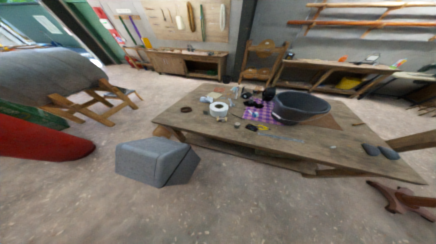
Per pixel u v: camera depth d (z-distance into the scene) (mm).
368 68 2032
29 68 960
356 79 2533
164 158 530
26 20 7199
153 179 559
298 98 811
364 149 647
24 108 1316
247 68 3023
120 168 599
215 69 3342
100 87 1576
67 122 1719
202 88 1278
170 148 645
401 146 780
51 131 999
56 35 7630
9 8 6750
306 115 629
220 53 2729
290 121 733
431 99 2202
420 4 1522
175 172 697
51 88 1079
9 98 1051
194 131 738
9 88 873
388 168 558
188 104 991
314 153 617
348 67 2102
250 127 729
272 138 697
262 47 2290
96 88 1602
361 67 2048
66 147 1072
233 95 1156
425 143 693
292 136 715
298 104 837
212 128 753
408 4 1546
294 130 761
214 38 2730
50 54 1107
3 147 781
